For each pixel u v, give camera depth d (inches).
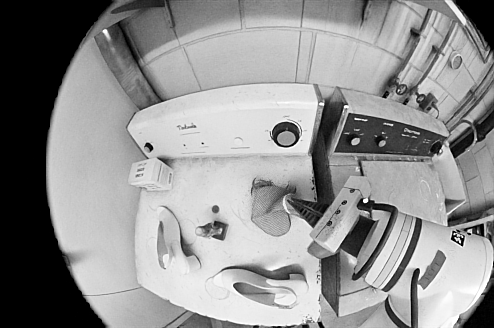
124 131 11.19
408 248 3.03
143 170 10.98
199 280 9.99
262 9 7.54
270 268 11.42
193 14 6.08
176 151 14.99
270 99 11.31
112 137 8.88
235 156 16.50
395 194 14.36
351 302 9.35
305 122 13.11
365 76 14.88
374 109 11.80
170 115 10.88
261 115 12.29
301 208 9.39
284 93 11.72
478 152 13.62
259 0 6.48
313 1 6.59
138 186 11.62
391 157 17.45
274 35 10.61
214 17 7.32
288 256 12.03
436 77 10.25
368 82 15.74
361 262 4.22
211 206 13.79
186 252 11.23
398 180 15.22
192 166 15.71
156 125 11.29
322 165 19.02
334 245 4.46
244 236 12.70
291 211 11.30
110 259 5.09
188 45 9.54
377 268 3.53
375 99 12.61
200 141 14.16
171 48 8.89
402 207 13.59
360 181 5.46
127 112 11.07
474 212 13.68
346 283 10.55
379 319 2.48
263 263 11.61
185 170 15.43
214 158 16.29
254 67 14.47
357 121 12.88
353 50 11.59
